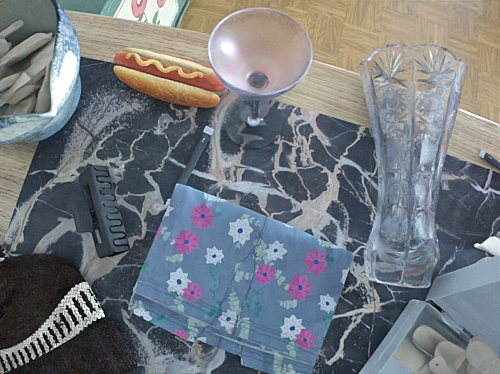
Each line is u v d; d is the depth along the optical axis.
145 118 0.455
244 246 0.410
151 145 0.447
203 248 0.412
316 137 0.451
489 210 0.432
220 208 0.419
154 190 0.435
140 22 0.490
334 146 0.449
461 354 0.372
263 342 0.389
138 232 0.424
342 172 0.441
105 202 0.407
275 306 0.398
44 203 0.430
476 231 0.426
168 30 0.486
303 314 0.396
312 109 0.460
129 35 0.485
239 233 0.413
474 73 1.330
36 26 0.427
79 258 0.416
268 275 0.406
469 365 0.360
